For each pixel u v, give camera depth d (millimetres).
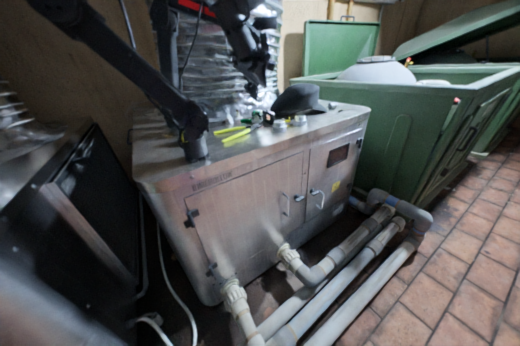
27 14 939
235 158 492
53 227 474
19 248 365
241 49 414
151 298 794
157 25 577
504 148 1690
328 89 1190
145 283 829
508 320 649
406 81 1188
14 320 336
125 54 330
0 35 921
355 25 1685
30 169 507
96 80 1174
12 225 369
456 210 1097
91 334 469
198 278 622
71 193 625
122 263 728
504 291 725
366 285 727
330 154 737
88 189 707
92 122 1093
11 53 960
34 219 426
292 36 1521
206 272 619
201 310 742
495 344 600
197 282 636
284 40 1497
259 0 377
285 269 862
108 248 670
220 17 369
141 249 1016
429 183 960
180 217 476
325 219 971
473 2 2037
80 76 1128
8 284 329
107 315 549
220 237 586
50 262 424
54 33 1009
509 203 1116
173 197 442
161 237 1078
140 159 513
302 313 630
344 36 1681
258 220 658
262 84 484
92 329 474
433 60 1815
